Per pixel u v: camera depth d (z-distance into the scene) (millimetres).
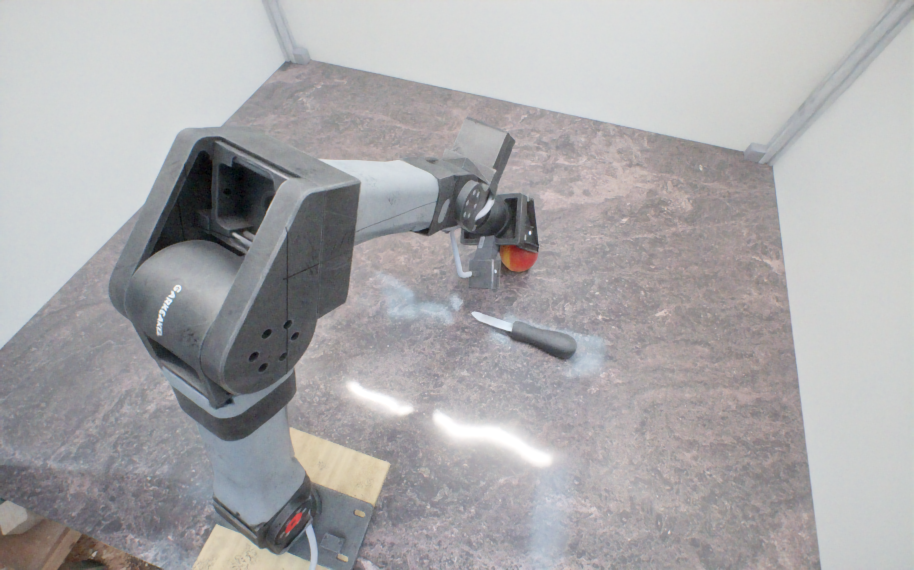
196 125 772
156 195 189
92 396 538
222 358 173
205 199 216
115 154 645
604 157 802
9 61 496
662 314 620
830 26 607
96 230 650
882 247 495
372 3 796
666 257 677
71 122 576
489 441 518
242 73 843
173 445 508
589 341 594
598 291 639
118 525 463
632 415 539
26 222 558
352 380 556
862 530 421
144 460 499
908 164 492
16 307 574
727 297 638
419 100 886
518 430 526
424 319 607
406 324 602
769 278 659
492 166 424
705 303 632
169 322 181
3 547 862
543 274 654
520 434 524
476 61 832
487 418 533
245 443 252
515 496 486
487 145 424
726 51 677
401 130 832
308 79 918
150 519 466
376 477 486
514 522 472
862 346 483
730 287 648
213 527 464
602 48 734
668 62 720
